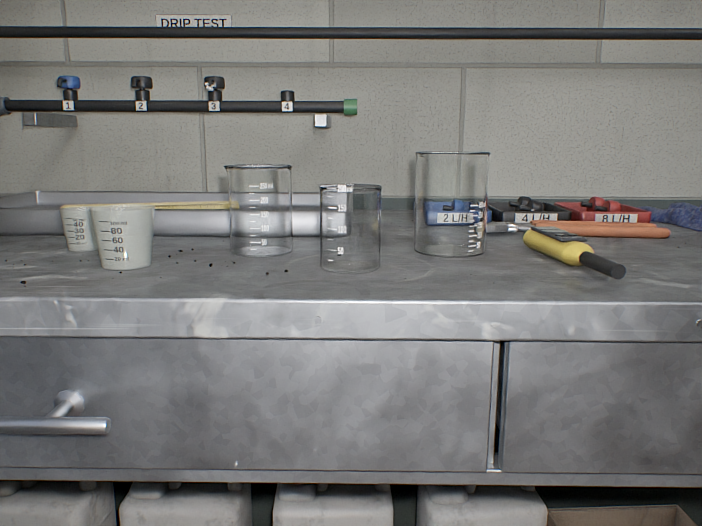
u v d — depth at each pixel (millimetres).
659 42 1038
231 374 526
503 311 493
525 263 636
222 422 535
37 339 521
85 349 523
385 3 1030
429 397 528
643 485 555
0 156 1090
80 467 546
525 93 1057
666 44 1038
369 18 1035
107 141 1082
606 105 1060
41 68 1058
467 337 498
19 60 1056
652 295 510
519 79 1053
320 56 1049
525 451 537
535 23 1034
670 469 539
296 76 1056
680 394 525
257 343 520
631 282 555
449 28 993
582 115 1064
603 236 799
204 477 558
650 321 493
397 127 1071
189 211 785
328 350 520
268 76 1056
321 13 1034
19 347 523
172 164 1089
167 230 789
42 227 790
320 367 524
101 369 526
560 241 630
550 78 1052
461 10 1031
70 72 1059
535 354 519
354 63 1050
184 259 648
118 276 569
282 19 1037
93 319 498
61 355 524
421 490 1023
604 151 1076
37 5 1037
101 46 1050
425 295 506
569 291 522
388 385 526
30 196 1012
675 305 490
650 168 1081
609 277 575
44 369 527
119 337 521
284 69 1054
